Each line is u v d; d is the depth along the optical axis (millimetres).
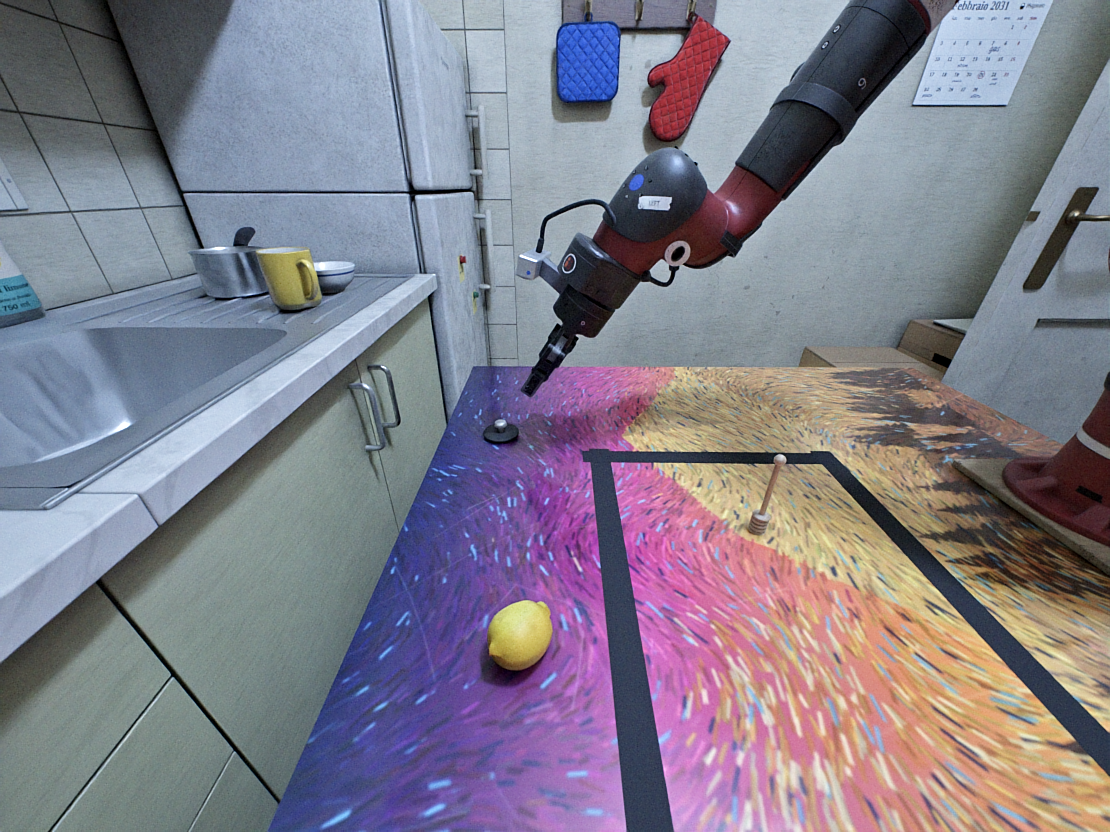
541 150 1399
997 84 1295
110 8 819
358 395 697
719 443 682
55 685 276
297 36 836
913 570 458
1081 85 1300
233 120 907
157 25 830
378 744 314
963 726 326
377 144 927
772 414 769
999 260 1560
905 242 1532
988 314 1002
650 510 541
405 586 438
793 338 1720
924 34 432
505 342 1739
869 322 1683
